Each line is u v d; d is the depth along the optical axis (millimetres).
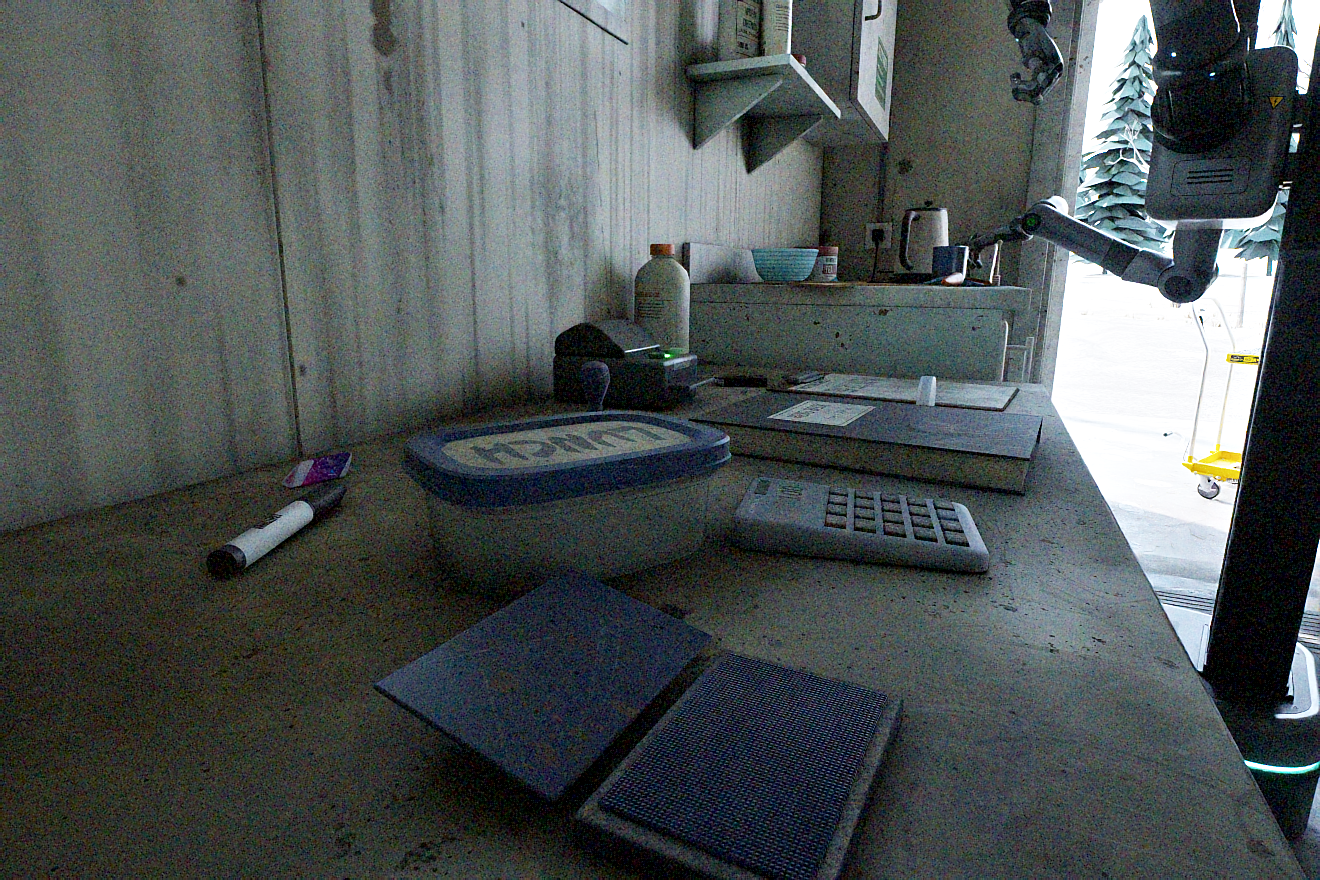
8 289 441
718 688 262
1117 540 451
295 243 624
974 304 1206
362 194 685
